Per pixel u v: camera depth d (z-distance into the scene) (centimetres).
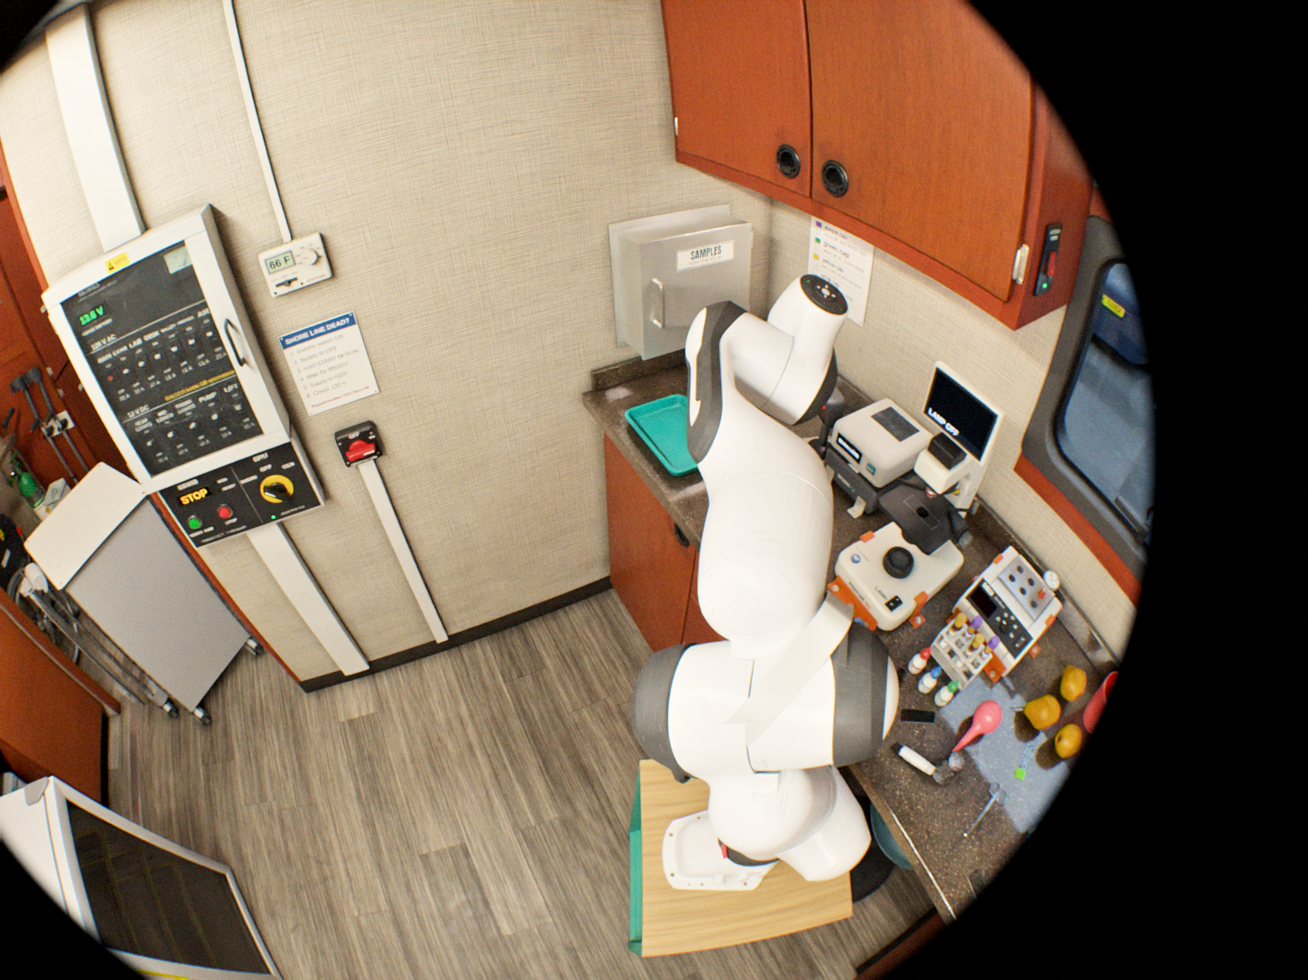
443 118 100.4
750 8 71.1
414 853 143.1
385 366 129.6
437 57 91.9
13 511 216.4
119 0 59.2
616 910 121.9
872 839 100.9
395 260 115.6
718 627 39.5
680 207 129.0
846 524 105.9
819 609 36.9
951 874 47.7
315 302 114.8
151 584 158.7
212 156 88.5
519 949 115.6
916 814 58.6
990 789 55.7
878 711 30.6
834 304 58.2
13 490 220.9
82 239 85.6
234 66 79.1
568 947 114.5
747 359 60.1
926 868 50.8
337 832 149.3
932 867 50.3
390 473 147.6
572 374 148.5
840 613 35.1
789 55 69.9
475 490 160.7
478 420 147.2
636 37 99.3
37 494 221.5
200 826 148.4
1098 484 63.8
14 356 200.8
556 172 114.9
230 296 97.7
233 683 196.6
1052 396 69.5
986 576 78.6
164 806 153.3
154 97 76.0
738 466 45.0
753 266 146.6
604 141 113.4
